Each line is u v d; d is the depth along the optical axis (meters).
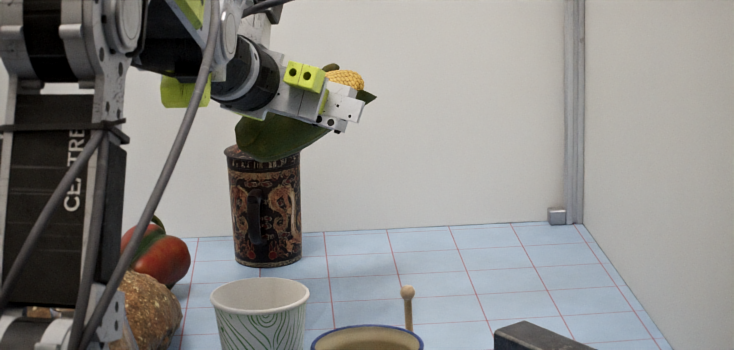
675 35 1.176
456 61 1.563
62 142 0.796
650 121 1.276
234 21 1.059
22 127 0.798
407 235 1.583
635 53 1.320
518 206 1.613
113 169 0.802
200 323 1.326
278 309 1.053
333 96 1.223
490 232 1.584
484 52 1.563
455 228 1.603
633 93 1.336
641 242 1.330
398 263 1.487
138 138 1.559
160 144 1.563
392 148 1.584
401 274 1.452
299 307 1.071
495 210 1.612
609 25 1.423
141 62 1.041
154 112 1.553
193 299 1.392
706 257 1.113
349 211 1.600
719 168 1.069
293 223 1.484
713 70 1.072
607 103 1.451
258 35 1.219
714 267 1.091
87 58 0.786
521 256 1.497
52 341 0.749
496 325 1.301
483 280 1.426
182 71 1.035
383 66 1.558
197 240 1.584
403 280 1.433
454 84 1.570
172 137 1.562
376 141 1.580
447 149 1.589
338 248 1.543
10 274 0.720
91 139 0.775
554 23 1.560
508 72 1.571
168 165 0.804
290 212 1.477
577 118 1.573
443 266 1.473
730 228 1.046
